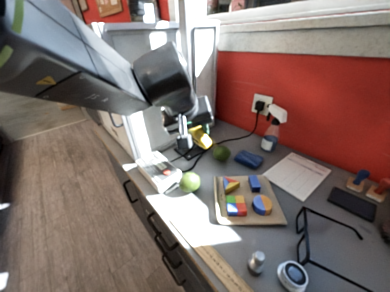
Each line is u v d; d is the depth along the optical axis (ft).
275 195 1.666
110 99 0.587
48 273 3.464
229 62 2.512
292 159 2.071
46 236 4.124
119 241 3.930
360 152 1.751
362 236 1.306
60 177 5.877
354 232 1.334
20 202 5.047
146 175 1.849
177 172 1.803
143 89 0.761
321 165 1.955
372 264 1.152
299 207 1.542
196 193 1.738
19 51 0.254
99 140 7.865
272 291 1.062
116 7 4.388
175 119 1.070
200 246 1.292
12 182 5.794
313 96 1.868
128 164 2.191
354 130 1.715
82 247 3.861
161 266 3.462
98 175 5.860
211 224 1.451
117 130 2.356
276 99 2.198
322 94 1.797
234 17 2.456
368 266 1.144
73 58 0.351
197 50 2.076
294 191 1.669
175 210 1.584
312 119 1.970
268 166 2.020
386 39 1.304
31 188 5.508
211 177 1.917
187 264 1.688
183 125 1.011
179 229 1.412
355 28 1.402
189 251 1.281
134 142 2.027
